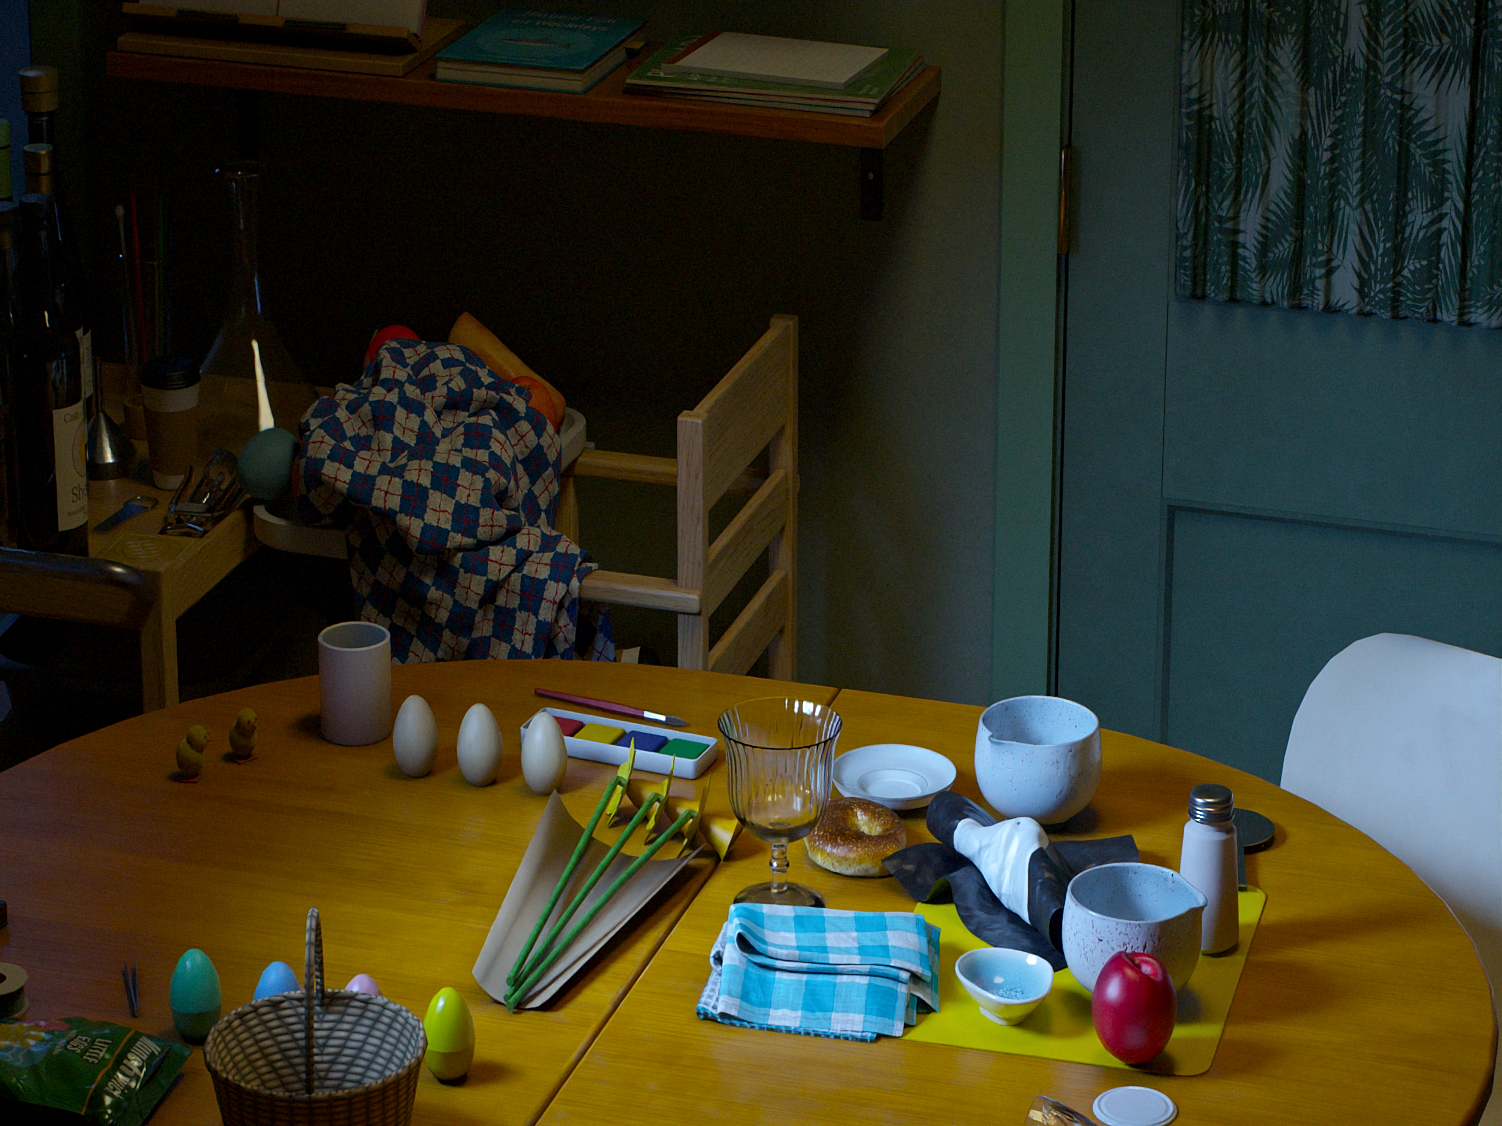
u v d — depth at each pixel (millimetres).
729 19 4513
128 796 3778
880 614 4661
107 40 4733
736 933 3398
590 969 3470
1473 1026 3395
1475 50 4277
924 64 4439
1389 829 4035
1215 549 4539
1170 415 4498
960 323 4536
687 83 4307
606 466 4550
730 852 3684
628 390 4672
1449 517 4441
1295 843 3715
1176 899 3441
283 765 3846
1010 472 4550
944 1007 3411
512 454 4293
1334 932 3551
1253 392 4464
